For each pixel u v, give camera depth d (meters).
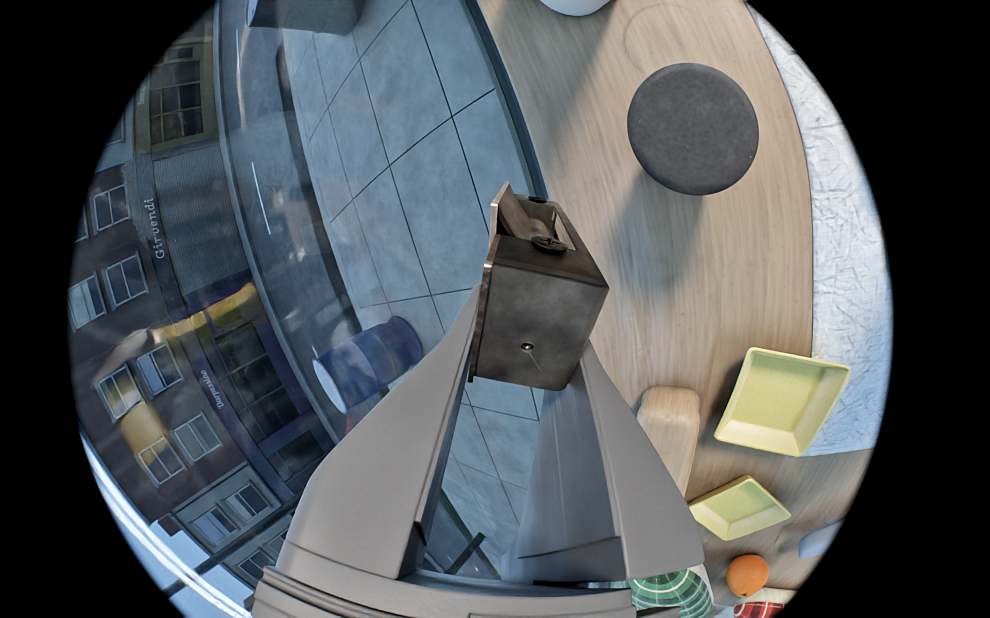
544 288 0.054
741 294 0.132
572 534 0.050
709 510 0.190
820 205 0.076
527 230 0.095
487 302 0.058
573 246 0.073
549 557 0.059
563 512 0.058
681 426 0.152
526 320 0.059
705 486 0.193
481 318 0.060
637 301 0.184
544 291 0.055
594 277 0.054
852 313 0.076
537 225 0.107
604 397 0.060
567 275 0.053
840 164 0.057
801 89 0.055
